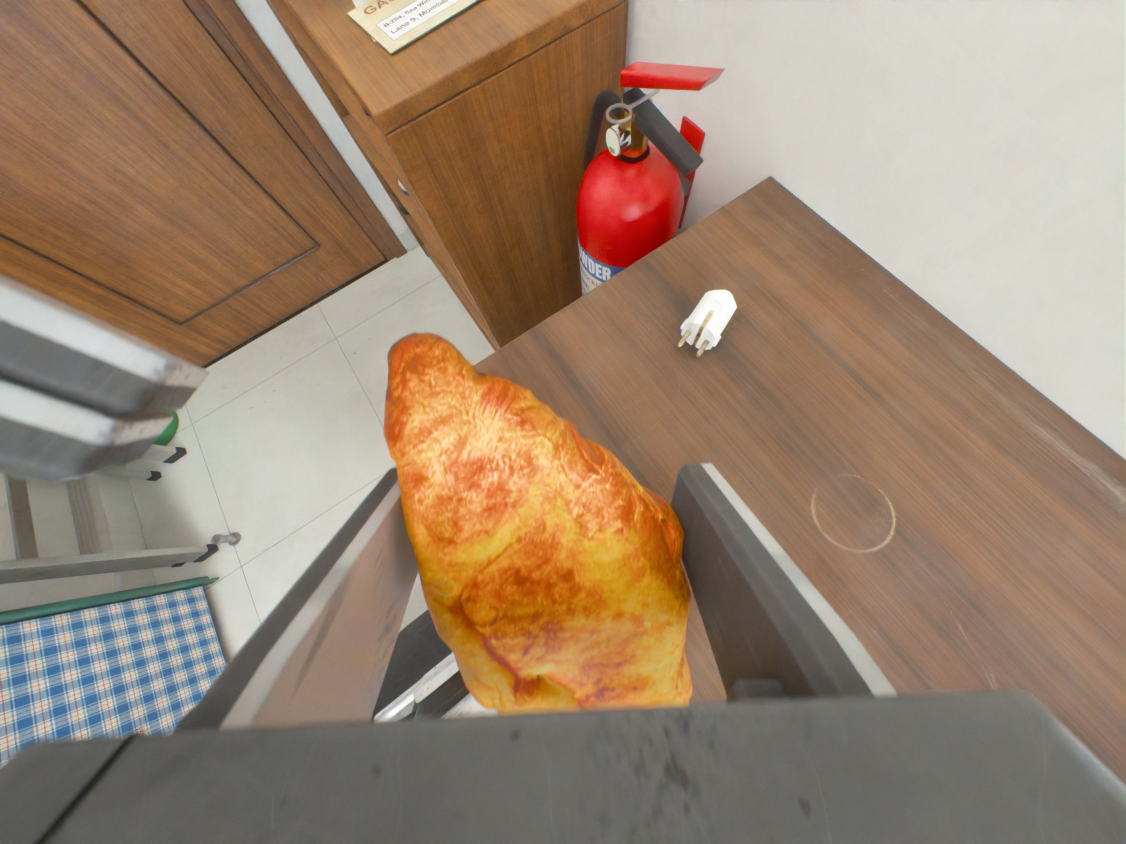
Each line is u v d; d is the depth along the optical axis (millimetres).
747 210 383
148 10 747
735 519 73
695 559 84
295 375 1342
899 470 297
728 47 358
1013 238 268
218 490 1236
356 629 62
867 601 272
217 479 1248
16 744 702
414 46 382
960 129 259
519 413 71
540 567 75
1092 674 249
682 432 321
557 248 650
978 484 289
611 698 84
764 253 367
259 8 814
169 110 860
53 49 724
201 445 1291
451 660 470
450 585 74
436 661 874
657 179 424
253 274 1229
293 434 1273
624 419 329
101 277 1023
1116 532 272
